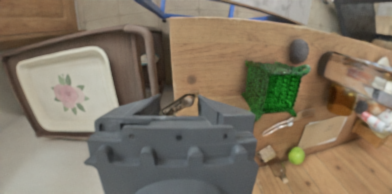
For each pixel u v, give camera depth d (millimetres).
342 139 459
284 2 267
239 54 268
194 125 66
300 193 329
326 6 980
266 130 354
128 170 54
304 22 290
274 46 266
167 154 61
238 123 82
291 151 395
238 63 276
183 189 52
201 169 58
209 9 966
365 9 817
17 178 335
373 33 929
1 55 294
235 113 83
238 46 261
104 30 341
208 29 242
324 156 435
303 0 265
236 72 284
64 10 653
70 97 431
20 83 376
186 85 286
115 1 858
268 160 359
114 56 398
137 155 59
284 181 327
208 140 62
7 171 346
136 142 58
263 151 386
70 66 385
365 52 288
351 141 479
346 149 444
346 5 806
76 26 859
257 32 251
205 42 252
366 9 817
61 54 340
